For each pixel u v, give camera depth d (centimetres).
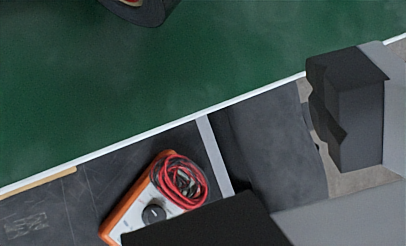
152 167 73.6
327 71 8.2
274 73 28.7
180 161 76.5
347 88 7.6
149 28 25.4
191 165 73.2
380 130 8.1
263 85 28.3
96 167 74.7
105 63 24.2
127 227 71.7
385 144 8.2
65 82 23.2
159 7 21.1
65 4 23.4
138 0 22.2
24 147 22.1
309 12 30.2
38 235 70.0
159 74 25.4
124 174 76.6
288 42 29.3
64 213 72.0
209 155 83.3
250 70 27.9
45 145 22.6
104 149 24.1
